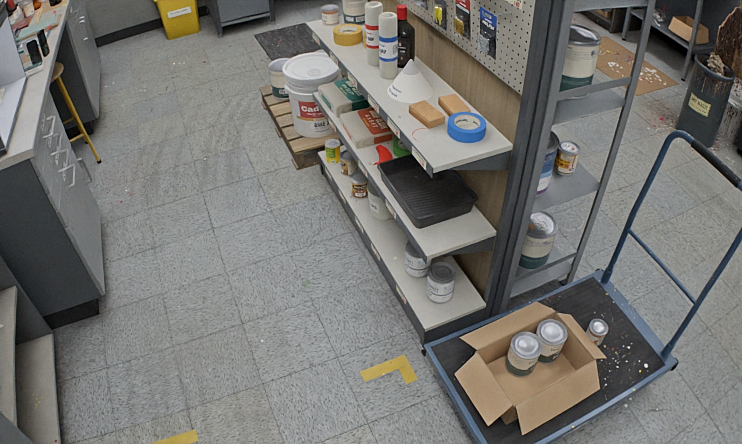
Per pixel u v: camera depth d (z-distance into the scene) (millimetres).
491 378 1607
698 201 2553
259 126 3180
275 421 1852
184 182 2839
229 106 3371
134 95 3592
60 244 1900
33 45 2034
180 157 3006
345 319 2159
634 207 1726
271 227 2556
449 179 1925
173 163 2969
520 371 1713
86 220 2202
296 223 2567
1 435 1192
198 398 1923
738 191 2601
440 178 1974
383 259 2205
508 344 1754
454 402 1721
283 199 2695
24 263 1878
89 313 2190
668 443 1653
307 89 2625
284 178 2813
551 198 1788
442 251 1725
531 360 1662
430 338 2018
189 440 1799
